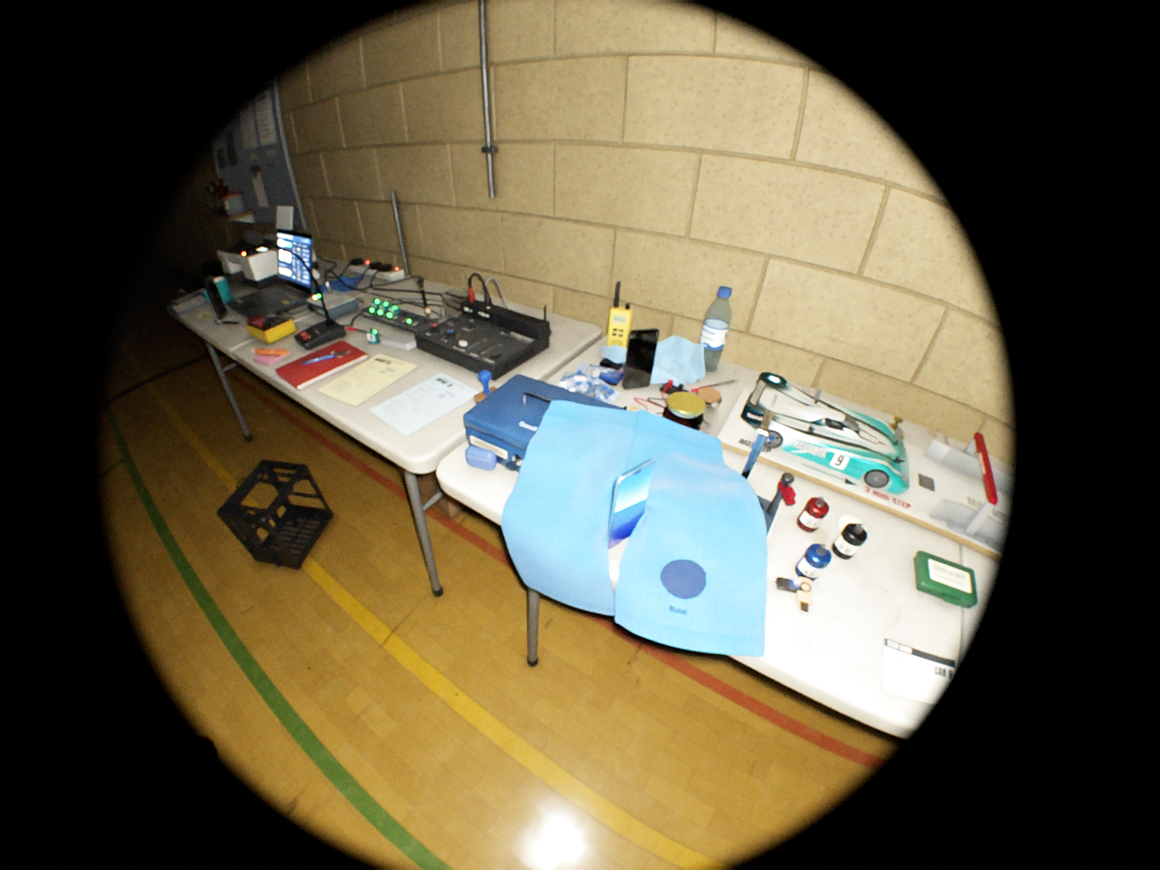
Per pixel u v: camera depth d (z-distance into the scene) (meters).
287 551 1.319
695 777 0.930
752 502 0.598
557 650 1.201
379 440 0.815
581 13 0.868
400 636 1.225
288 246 1.443
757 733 1.004
